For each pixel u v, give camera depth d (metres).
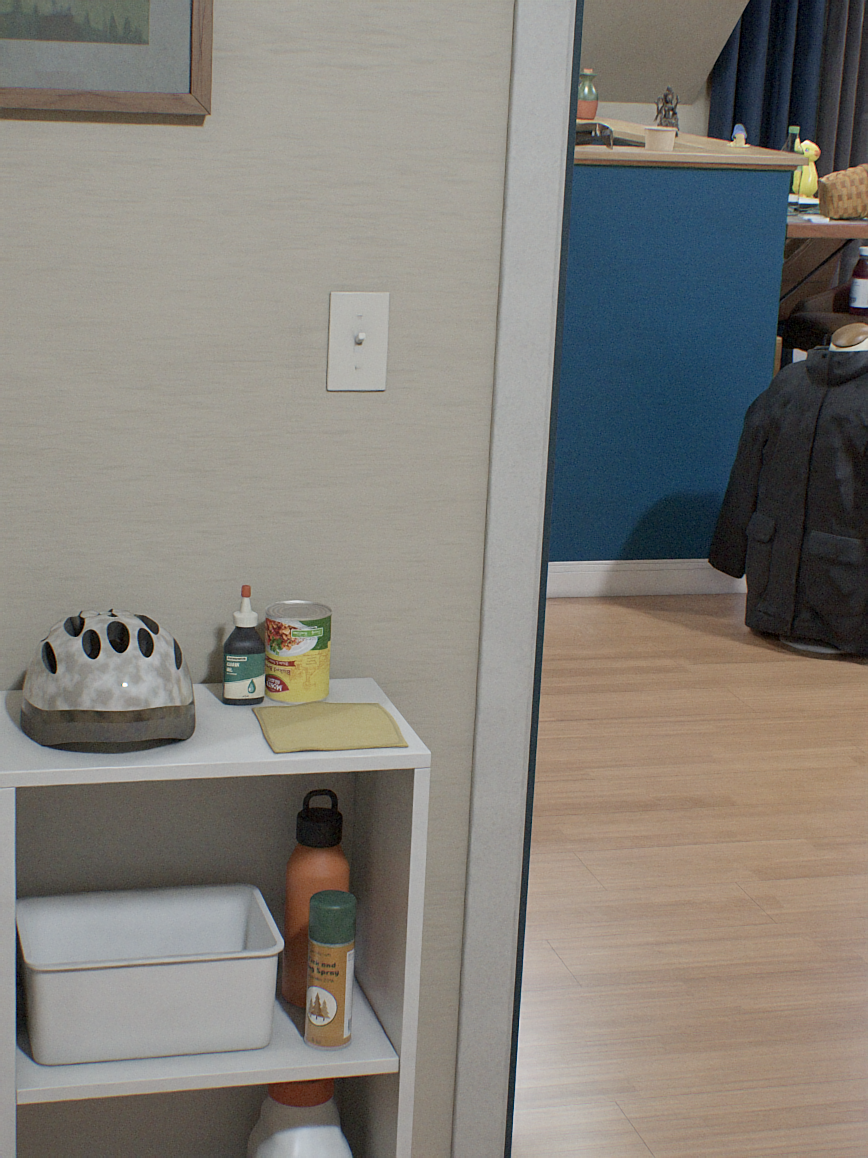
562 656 5.525
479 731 2.671
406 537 2.596
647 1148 3.160
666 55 8.808
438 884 2.728
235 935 2.602
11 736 2.347
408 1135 2.480
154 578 2.528
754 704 5.217
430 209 2.500
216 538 2.535
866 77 9.148
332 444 2.542
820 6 8.985
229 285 2.462
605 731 4.969
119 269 2.425
